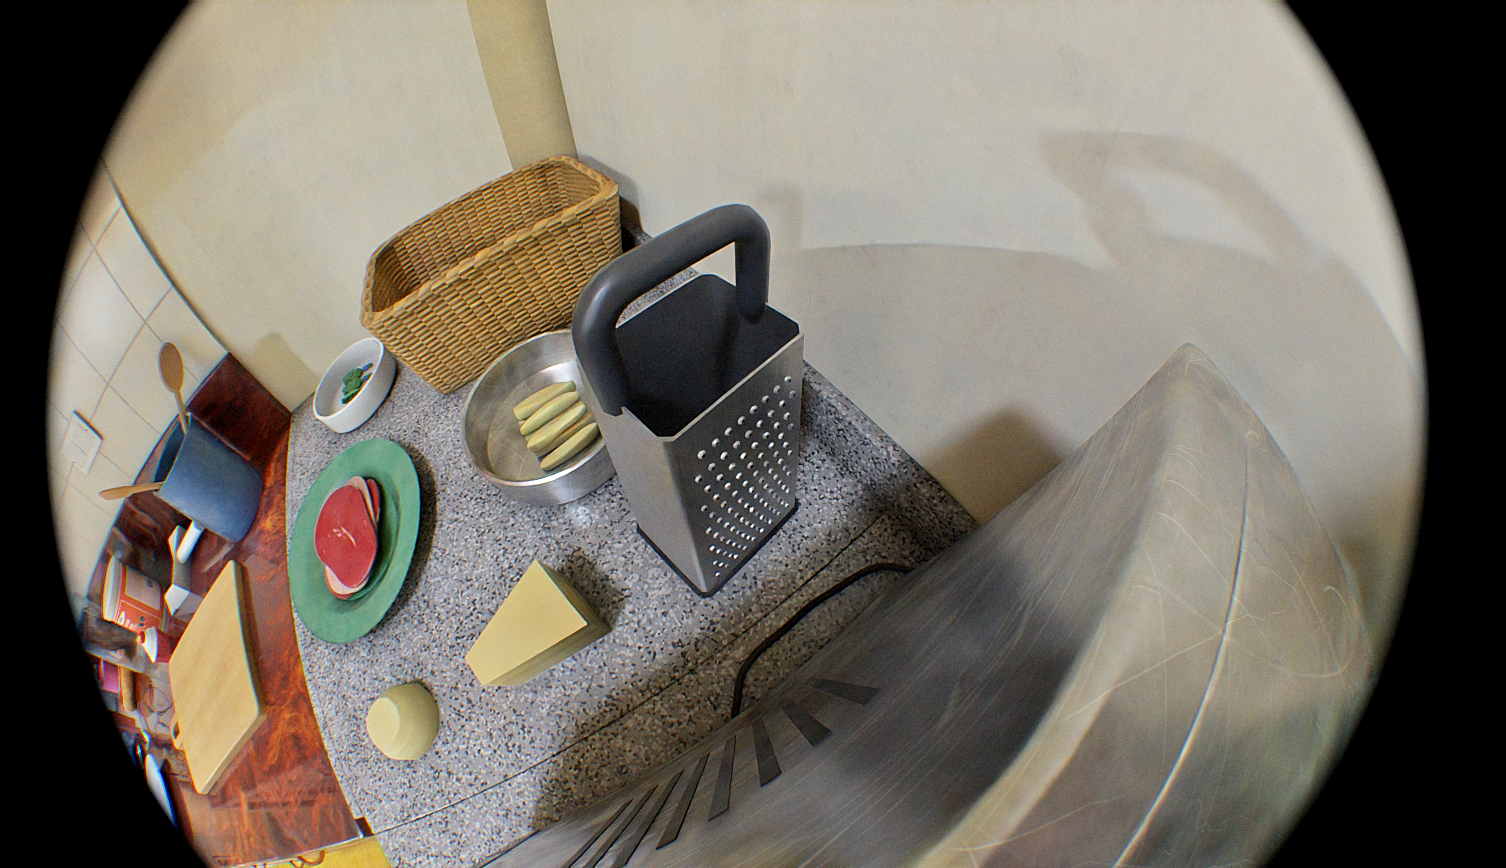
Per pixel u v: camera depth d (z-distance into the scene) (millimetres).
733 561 281
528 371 395
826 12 130
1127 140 74
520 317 396
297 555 261
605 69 305
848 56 142
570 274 401
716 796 81
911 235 185
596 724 232
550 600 235
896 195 178
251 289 261
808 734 89
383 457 333
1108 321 120
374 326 275
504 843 165
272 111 157
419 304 294
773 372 157
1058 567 57
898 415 275
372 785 166
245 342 285
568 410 362
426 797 174
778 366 157
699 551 214
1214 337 79
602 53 290
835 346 294
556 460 338
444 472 346
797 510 322
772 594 289
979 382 200
